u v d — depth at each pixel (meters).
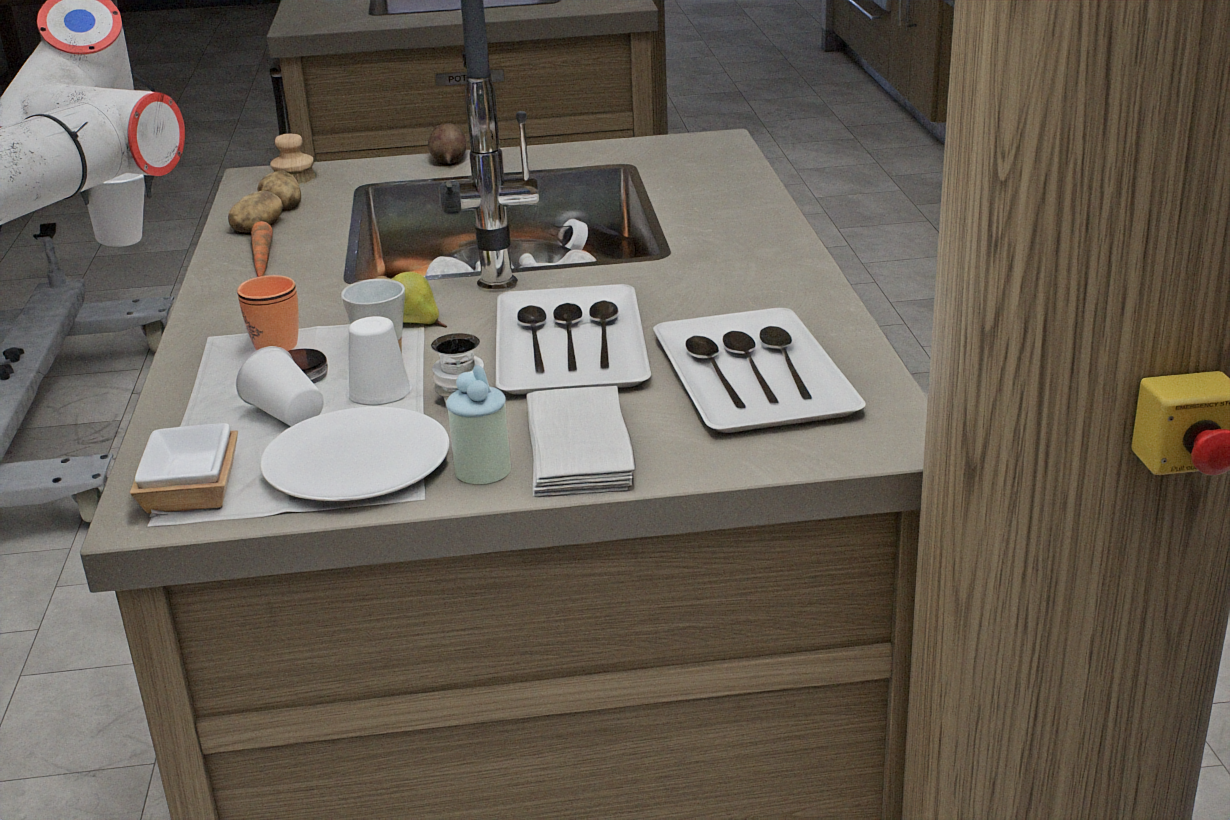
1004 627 1.405
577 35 3.566
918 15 5.314
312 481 1.591
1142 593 1.345
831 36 6.584
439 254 2.555
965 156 1.265
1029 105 1.180
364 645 1.636
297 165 2.495
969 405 1.344
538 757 1.741
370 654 1.643
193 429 1.626
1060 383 1.263
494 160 1.976
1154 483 1.289
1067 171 1.180
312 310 2.028
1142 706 1.410
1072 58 1.141
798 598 1.675
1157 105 1.131
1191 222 1.173
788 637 1.699
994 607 1.404
